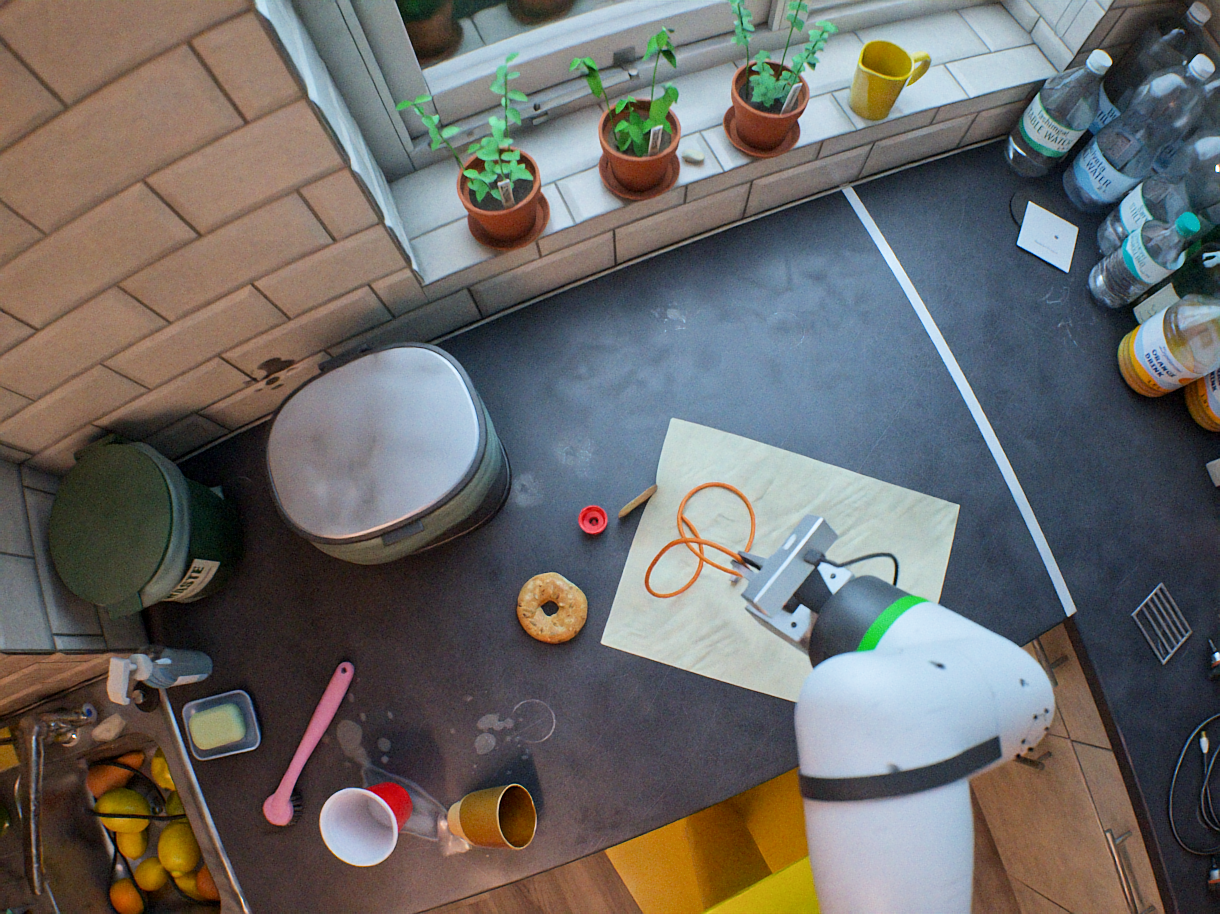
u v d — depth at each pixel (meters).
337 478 0.705
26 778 0.745
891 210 1.011
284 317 0.760
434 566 0.909
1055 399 0.942
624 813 0.837
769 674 0.870
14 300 0.507
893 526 0.906
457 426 0.715
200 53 0.404
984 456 0.926
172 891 0.955
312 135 0.528
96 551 0.707
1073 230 0.997
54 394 0.662
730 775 0.845
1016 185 1.022
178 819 0.929
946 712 0.382
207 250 0.593
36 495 0.755
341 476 0.706
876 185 1.021
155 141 0.450
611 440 0.941
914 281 0.984
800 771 0.420
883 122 0.873
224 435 0.955
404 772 0.851
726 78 0.887
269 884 0.816
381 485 0.703
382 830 0.815
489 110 0.837
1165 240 0.850
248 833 0.832
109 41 0.353
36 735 0.777
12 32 0.304
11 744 0.798
